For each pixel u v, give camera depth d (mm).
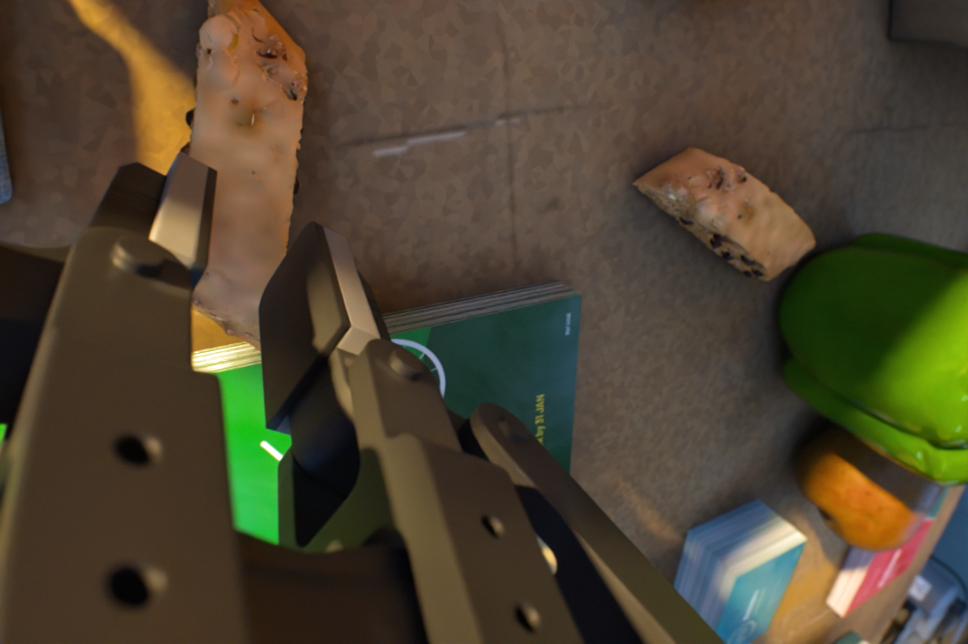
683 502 279
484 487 54
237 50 103
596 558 68
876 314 193
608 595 67
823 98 202
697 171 170
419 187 154
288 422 83
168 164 127
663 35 164
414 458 52
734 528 292
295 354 84
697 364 236
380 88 139
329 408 73
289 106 110
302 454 75
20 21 101
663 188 168
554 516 71
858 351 197
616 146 174
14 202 116
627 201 185
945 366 168
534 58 152
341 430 72
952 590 2155
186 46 118
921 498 247
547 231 177
